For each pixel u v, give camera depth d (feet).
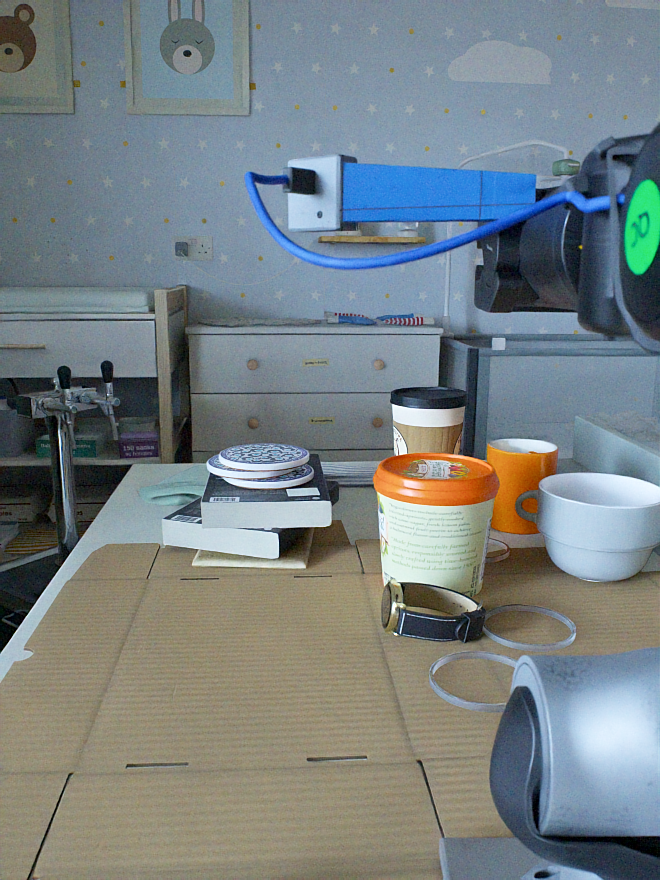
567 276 1.061
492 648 1.961
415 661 1.894
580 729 0.852
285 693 1.746
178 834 1.300
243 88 8.542
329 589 2.319
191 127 8.659
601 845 0.863
